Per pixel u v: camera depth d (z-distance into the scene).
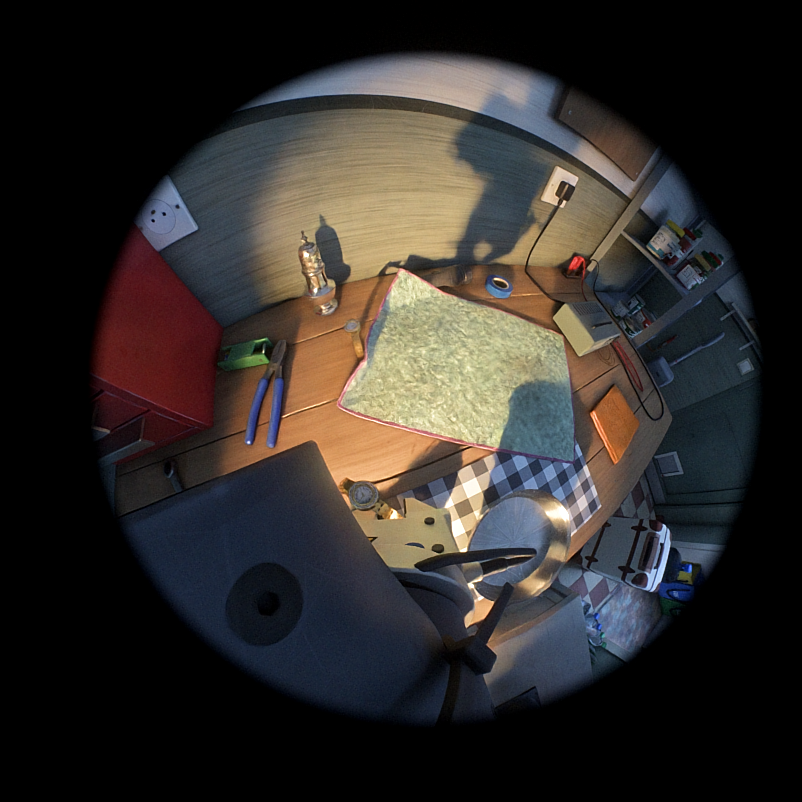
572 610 0.166
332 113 0.102
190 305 0.194
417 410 0.276
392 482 0.239
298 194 0.180
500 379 0.312
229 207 0.141
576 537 0.223
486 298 0.394
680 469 0.848
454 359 0.316
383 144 0.160
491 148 0.190
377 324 0.322
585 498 0.249
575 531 0.226
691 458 0.766
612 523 0.798
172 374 0.154
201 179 0.091
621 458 0.286
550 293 0.450
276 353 0.273
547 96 0.102
